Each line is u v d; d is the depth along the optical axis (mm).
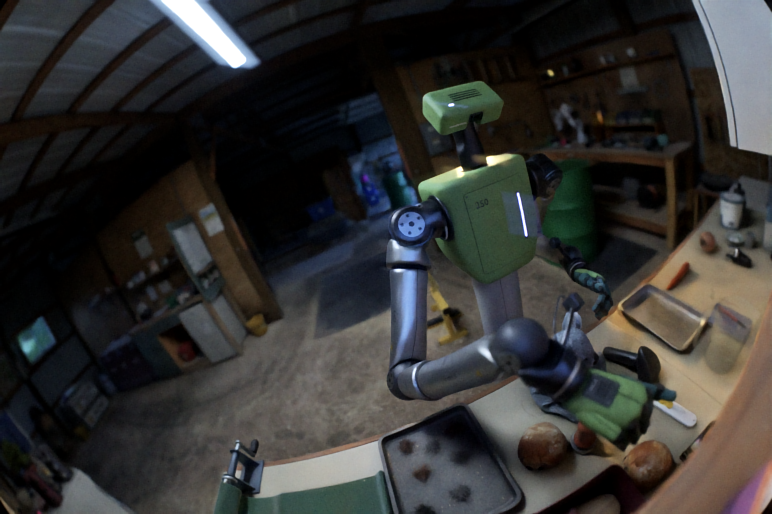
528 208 659
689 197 1514
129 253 2829
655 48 1154
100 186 2413
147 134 2416
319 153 9734
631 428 171
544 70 2816
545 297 1980
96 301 2745
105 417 2260
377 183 10504
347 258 4859
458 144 644
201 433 1796
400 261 600
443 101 532
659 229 1677
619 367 454
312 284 4317
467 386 362
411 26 2608
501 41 3424
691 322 396
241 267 3211
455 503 364
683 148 1255
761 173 588
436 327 2234
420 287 596
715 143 1056
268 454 1486
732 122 139
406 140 3090
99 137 1564
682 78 1056
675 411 270
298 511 411
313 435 1577
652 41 1135
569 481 306
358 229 6606
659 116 1528
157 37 976
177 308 2596
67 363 2444
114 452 1547
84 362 2904
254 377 2436
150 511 921
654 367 357
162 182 2687
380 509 388
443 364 403
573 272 610
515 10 2635
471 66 2896
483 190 607
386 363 2050
